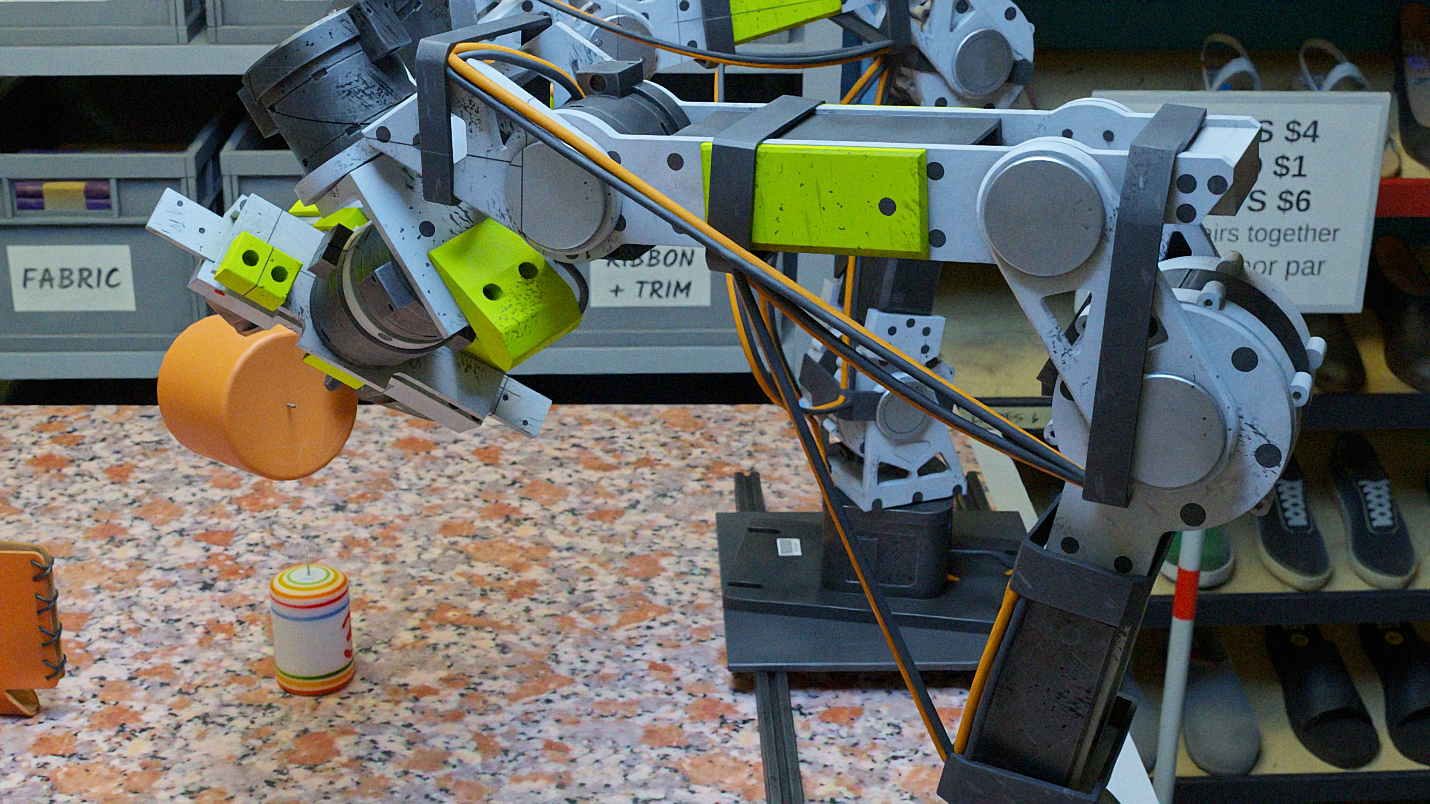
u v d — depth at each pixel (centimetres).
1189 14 241.0
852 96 120.5
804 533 141.0
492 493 155.3
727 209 70.3
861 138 70.4
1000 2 120.3
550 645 132.8
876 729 123.4
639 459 161.8
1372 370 232.3
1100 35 241.3
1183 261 70.7
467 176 74.3
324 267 83.8
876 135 70.7
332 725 123.0
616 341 206.0
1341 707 248.4
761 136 70.1
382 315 78.4
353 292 82.0
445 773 118.1
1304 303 200.5
